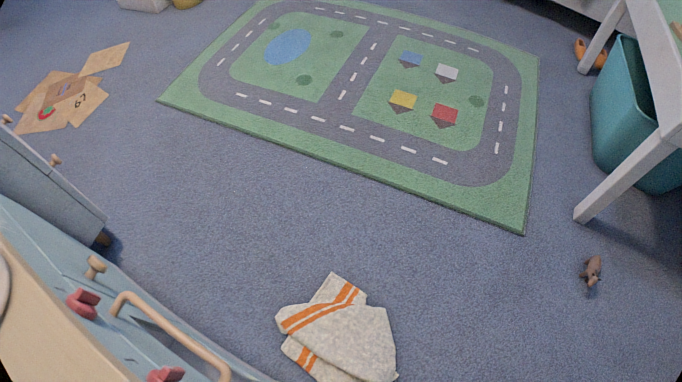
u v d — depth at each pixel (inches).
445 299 27.69
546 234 30.50
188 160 35.11
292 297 27.91
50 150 36.49
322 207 32.25
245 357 25.17
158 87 41.45
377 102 38.81
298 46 44.39
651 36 22.43
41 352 6.91
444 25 47.55
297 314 26.00
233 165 34.72
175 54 45.11
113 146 36.41
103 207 32.08
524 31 48.59
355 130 36.67
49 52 49.47
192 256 29.61
